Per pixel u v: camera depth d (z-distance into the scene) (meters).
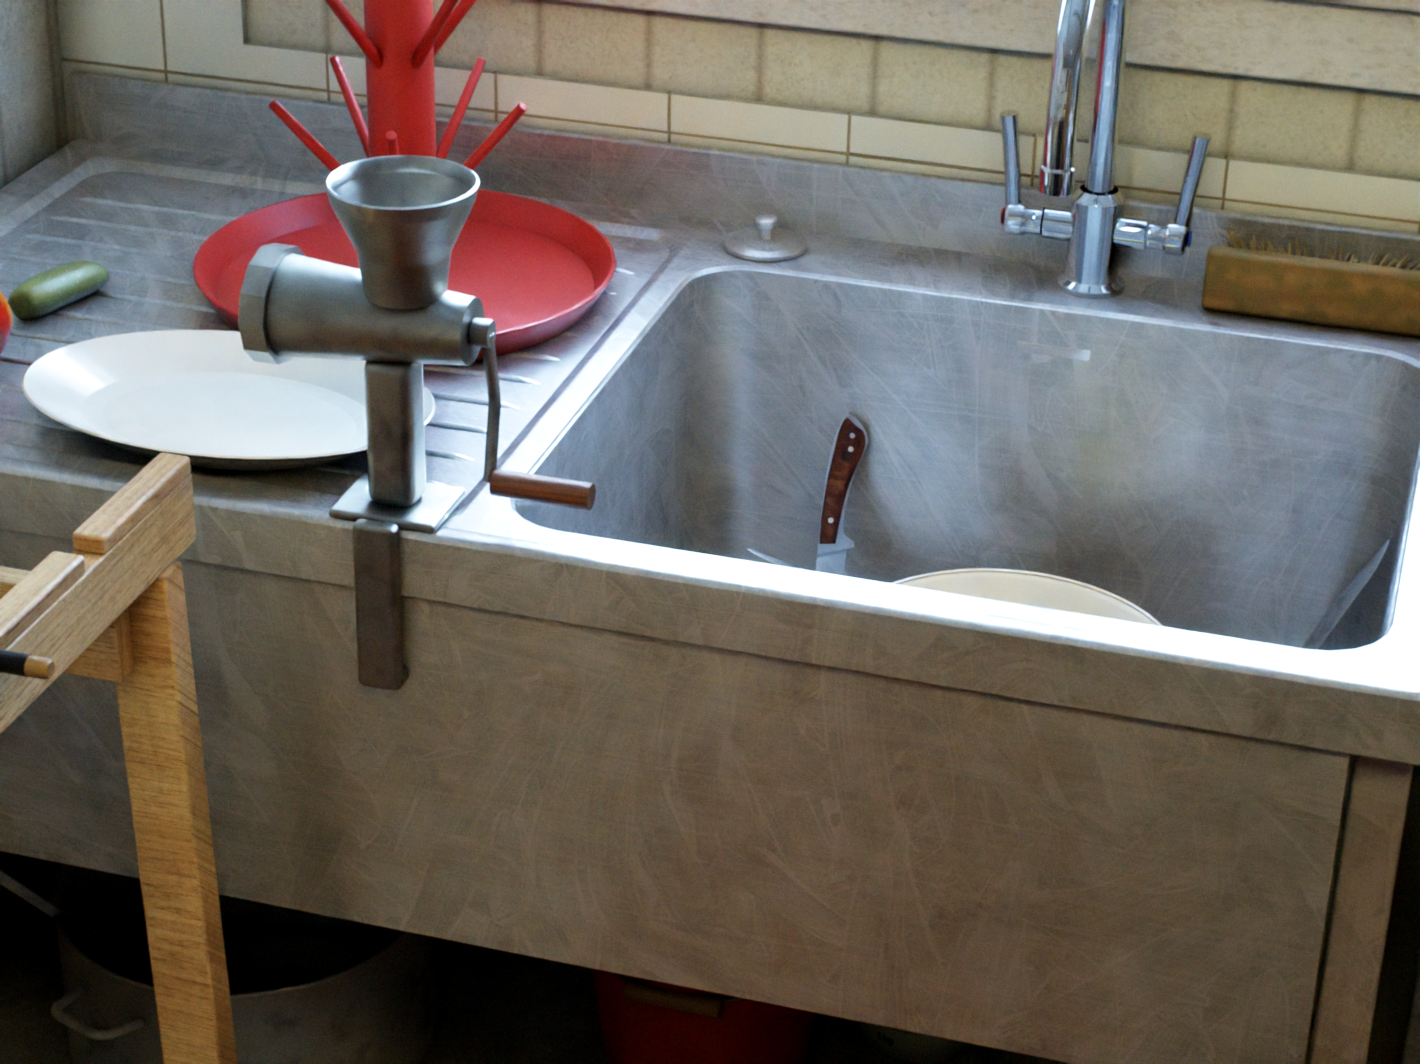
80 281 2.174
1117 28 2.132
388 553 1.838
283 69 2.416
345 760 1.947
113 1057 2.327
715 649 1.819
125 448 1.920
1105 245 2.204
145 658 1.799
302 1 2.391
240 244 2.267
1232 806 1.759
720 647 1.810
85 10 2.447
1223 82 2.192
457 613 1.865
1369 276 2.145
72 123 2.500
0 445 1.947
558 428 1.989
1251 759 1.741
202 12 2.414
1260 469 2.209
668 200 2.356
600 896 1.934
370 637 1.872
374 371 1.815
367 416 1.833
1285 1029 1.820
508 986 2.538
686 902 1.915
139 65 2.455
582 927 1.951
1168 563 2.264
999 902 1.841
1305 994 1.804
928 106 2.270
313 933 2.597
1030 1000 1.868
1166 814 1.775
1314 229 2.205
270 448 1.944
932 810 1.825
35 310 2.143
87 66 2.470
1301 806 1.745
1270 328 2.173
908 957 1.881
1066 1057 1.880
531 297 2.197
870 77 2.274
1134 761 1.765
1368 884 1.774
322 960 2.560
